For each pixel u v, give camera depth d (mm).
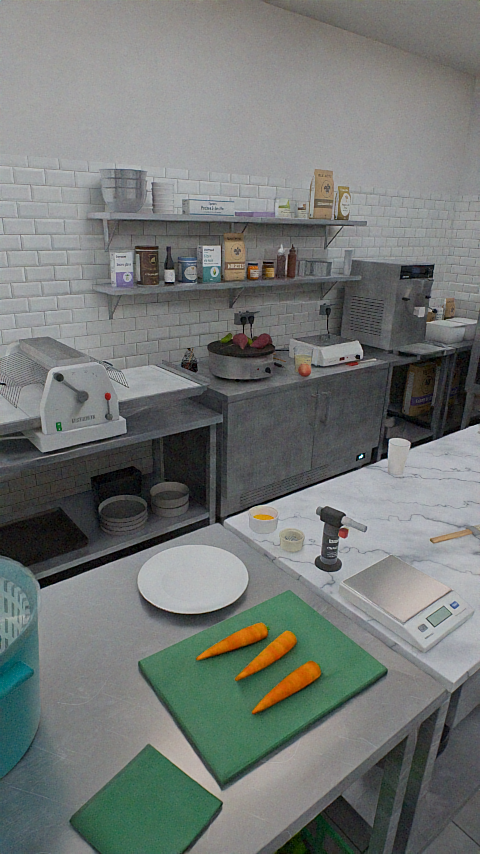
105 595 1252
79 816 773
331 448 3466
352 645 1101
